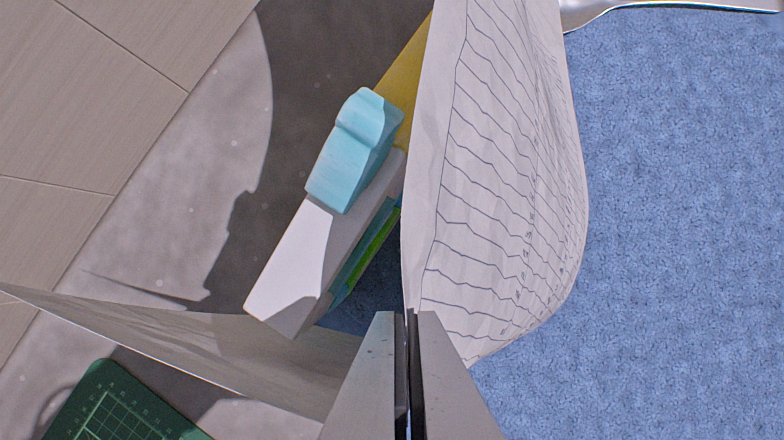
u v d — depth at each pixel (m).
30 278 0.610
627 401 0.360
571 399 0.361
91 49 0.479
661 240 0.366
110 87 0.536
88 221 0.651
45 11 0.406
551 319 0.365
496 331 0.185
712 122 0.370
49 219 0.577
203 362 0.153
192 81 0.666
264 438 0.370
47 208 0.563
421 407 0.093
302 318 0.186
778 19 0.373
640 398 0.360
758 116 0.369
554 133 0.255
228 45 0.390
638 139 0.371
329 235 0.182
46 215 0.568
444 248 0.146
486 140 0.168
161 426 0.369
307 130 0.382
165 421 0.369
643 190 0.368
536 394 0.362
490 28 0.170
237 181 0.382
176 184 0.383
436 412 0.089
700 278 0.363
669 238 0.366
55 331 0.379
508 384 0.363
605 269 0.366
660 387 0.360
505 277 0.182
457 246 0.152
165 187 0.383
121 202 0.384
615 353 0.362
